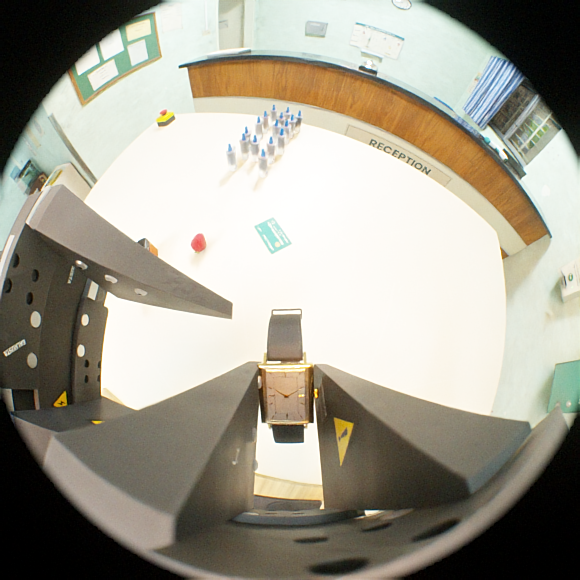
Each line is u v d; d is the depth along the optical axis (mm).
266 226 459
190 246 431
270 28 1090
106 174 485
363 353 402
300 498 272
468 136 453
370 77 417
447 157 628
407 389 385
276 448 327
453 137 511
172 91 1108
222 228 450
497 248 571
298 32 1155
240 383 54
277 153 537
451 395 384
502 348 439
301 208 485
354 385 55
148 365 346
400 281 457
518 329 679
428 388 387
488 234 582
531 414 296
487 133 944
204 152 525
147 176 485
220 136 555
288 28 1083
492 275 518
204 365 365
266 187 495
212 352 374
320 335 405
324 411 67
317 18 816
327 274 442
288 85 585
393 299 442
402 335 420
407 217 520
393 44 939
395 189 549
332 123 742
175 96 1202
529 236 604
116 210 441
